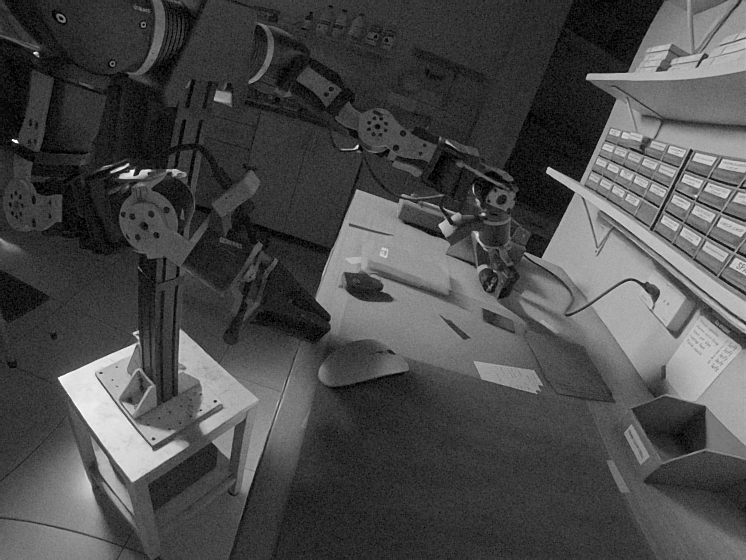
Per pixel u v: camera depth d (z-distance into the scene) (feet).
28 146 1.057
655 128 2.567
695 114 1.998
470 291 2.340
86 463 2.622
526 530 0.974
